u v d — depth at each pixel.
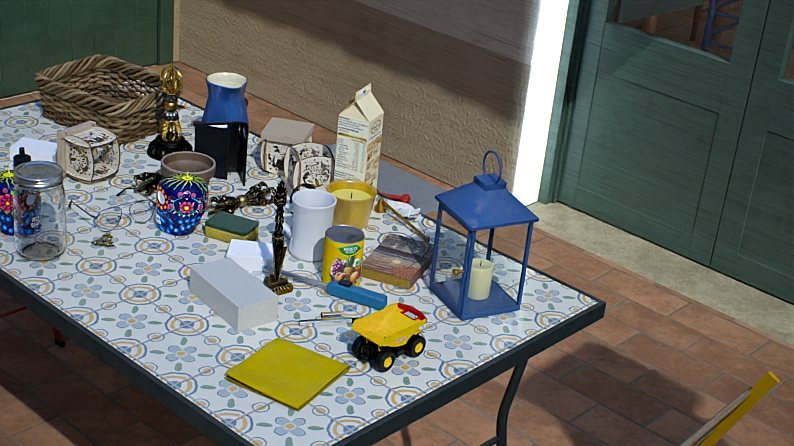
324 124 5.164
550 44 4.402
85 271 2.421
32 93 5.209
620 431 3.430
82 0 5.222
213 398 2.086
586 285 4.160
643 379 3.676
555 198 4.695
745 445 3.428
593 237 4.474
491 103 4.532
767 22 3.951
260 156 2.983
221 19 5.433
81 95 2.940
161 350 2.200
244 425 2.027
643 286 4.191
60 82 3.102
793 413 3.589
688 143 4.264
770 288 4.194
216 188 2.804
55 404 3.299
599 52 4.407
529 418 3.445
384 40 4.809
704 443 2.197
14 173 2.374
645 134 4.371
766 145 4.069
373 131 2.704
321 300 2.406
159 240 2.561
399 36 4.751
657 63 4.260
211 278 2.339
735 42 4.044
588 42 4.428
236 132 2.849
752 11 3.976
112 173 2.788
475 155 4.649
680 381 3.686
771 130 4.040
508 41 4.405
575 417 3.473
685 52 4.176
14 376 3.396
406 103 4.818
